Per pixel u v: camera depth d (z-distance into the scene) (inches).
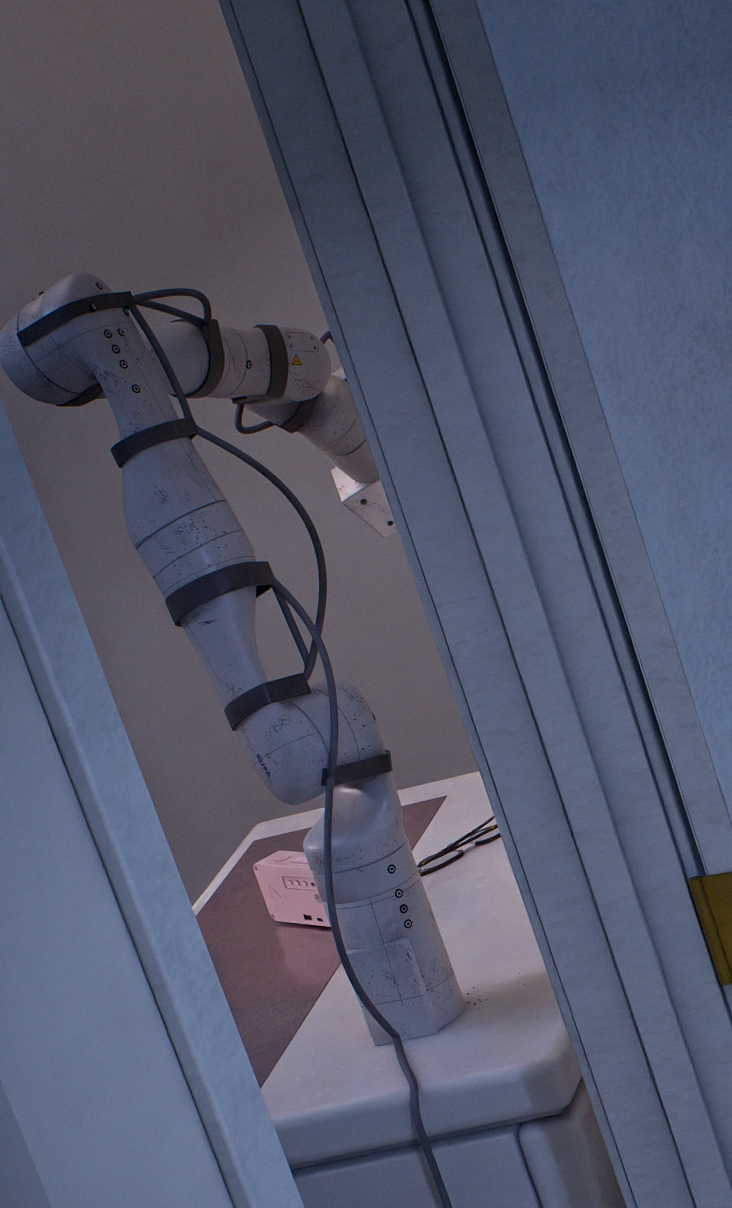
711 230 105.24
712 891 100.81
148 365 117.11
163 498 115.80
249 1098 63.41
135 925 60.62
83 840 59.75
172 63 156.09
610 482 96.28
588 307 95.40
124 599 166.74
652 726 99.45
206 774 169.78
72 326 115.36
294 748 115.64
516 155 93.00
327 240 94.90
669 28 104.44
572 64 97.06
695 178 104.63
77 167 158.63
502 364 95.57
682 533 99.33
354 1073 118.38
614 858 100.50
